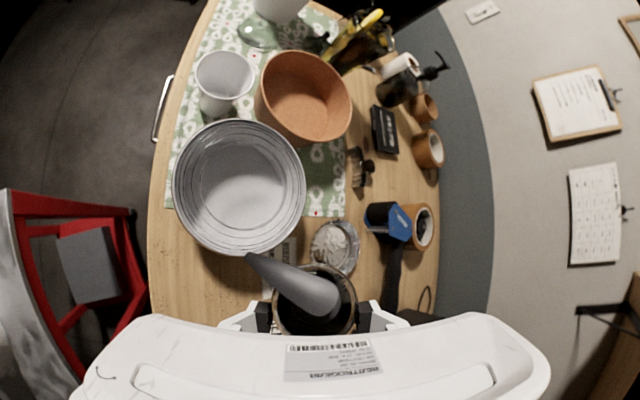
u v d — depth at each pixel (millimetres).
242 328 109
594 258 145
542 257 280
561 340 158
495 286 375
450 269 502
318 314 81
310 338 85
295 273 92
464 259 471
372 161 385
